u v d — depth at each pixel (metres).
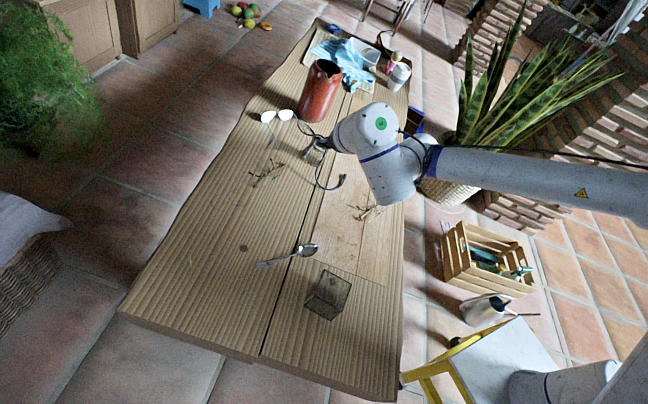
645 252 2.600
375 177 0.713
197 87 1.967
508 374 1.010
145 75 1.874
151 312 0.649
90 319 1.057
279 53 2.569
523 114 1.478
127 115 1.644
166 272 0.707
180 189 1.479
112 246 1.222
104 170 1.407
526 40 6.086
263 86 1.272
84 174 1.364
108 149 1.480
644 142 1.565
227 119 1.881
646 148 1.602
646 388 0.517
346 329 0.767
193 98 1.893
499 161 0.668
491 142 1.668
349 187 1.074
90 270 1.146
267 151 1.052
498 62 1.656
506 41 1.589
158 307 0.659
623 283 2.226
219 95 1.992
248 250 0.808
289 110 1.156
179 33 2.261
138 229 1.296
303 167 1.063
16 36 1.194
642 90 1.419
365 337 0.771
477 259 1.822
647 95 1.429
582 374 0.820
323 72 1.047
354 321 0.787
